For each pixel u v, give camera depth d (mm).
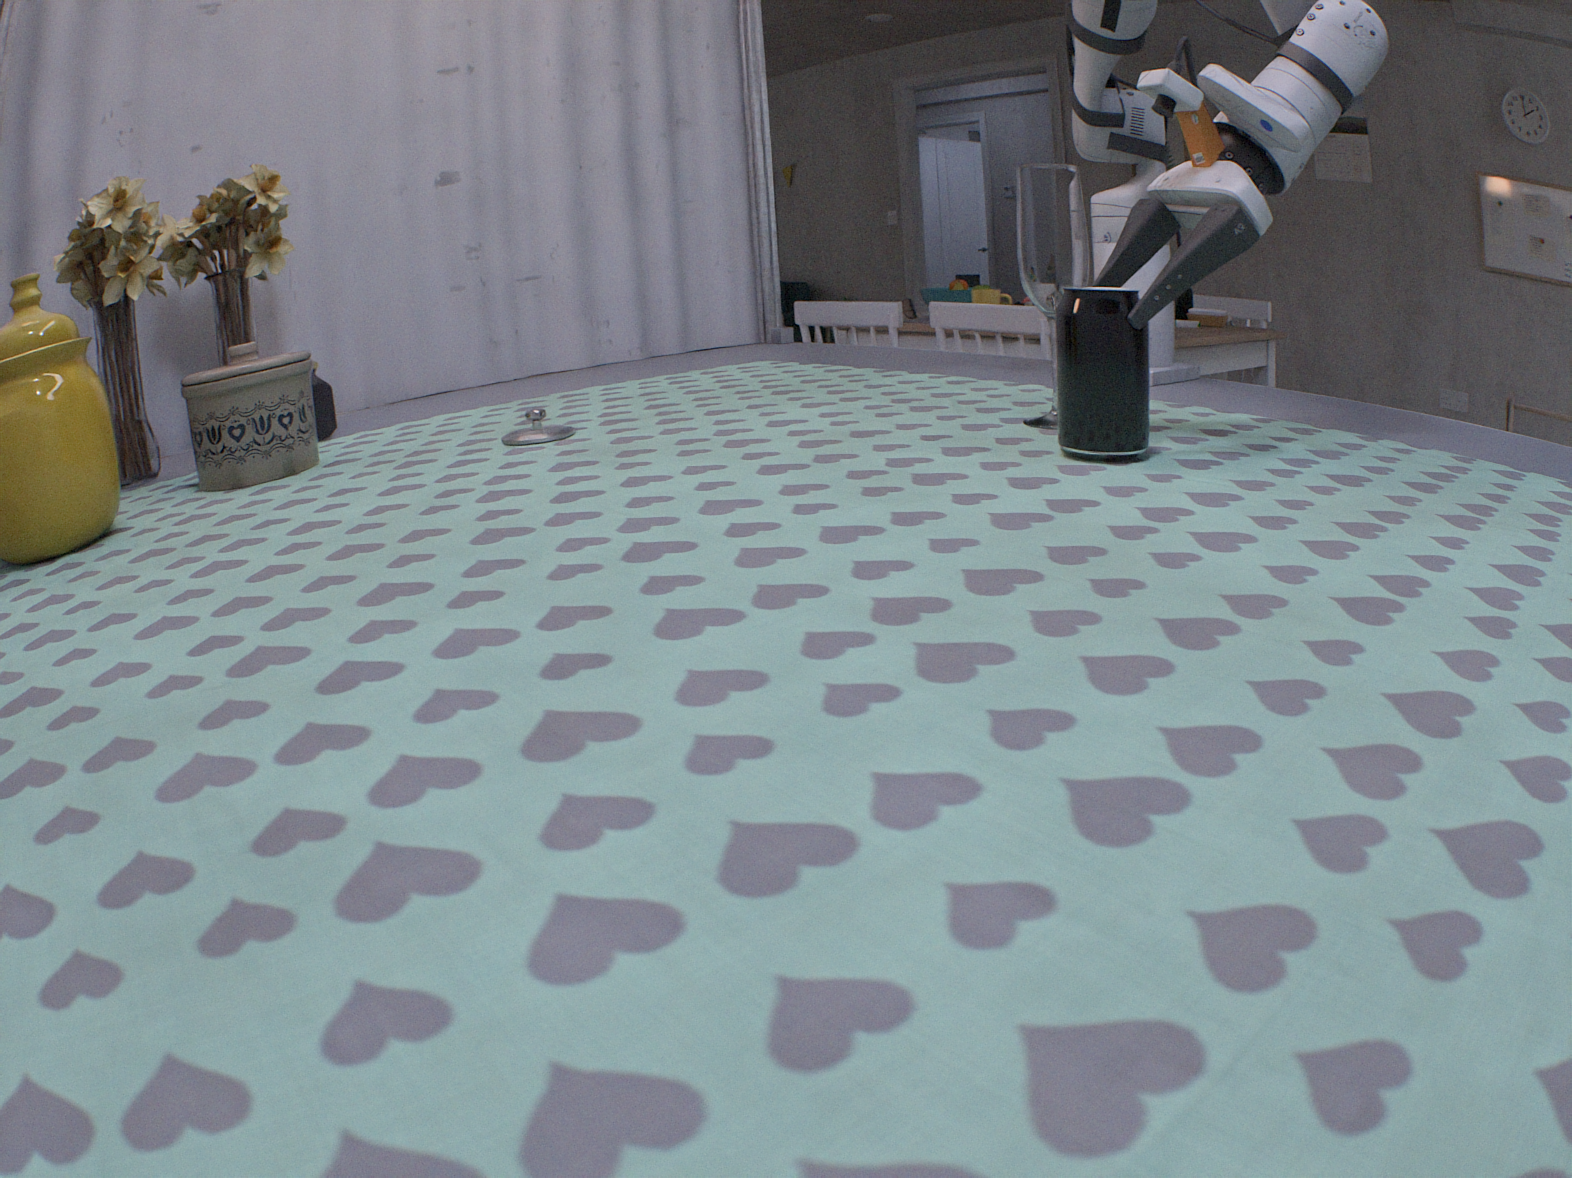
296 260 1197
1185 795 252
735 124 1562
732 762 292
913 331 2761
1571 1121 107
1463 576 394
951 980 194
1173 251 4393
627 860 245
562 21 1320
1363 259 3585
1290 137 537
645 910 224
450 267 1339
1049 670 338
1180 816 243
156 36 943
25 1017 165
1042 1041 173
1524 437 755
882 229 5915
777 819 260
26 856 234
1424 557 424
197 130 1042
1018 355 2513
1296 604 378
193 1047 169
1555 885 177
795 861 241
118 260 824
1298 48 562
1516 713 264
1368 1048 150
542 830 260
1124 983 185
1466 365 3318
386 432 1031
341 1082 166
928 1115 158
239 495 774
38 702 354
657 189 1513
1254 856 220
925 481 616
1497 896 182
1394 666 312
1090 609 390
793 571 460
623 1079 171
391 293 1299
